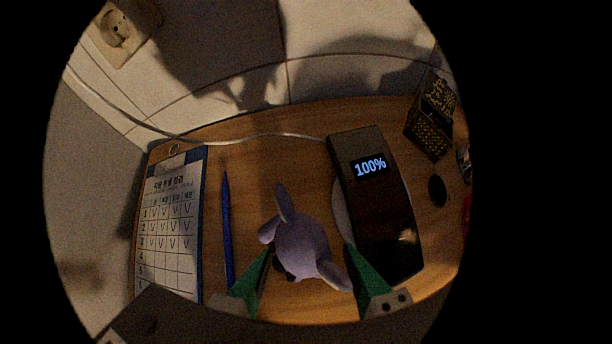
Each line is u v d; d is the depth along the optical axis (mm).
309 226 74
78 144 129
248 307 56
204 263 152
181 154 214
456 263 52
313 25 110
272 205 156
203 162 202
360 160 124
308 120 181
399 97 152
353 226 110
